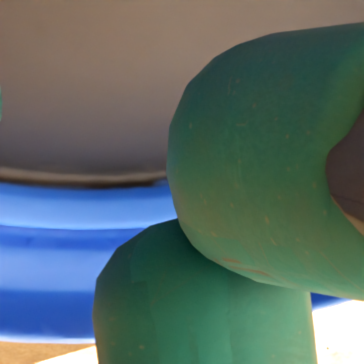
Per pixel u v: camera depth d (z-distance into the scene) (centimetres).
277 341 7.7
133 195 19.0
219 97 6.6
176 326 7.5
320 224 5.8
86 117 16.9
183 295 7.5
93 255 19.0
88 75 15.8
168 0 14.3
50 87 15.9
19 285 18.5
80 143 17.7
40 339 18.0
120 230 19.4
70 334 18.2
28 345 26.7
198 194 6.7
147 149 18.3
